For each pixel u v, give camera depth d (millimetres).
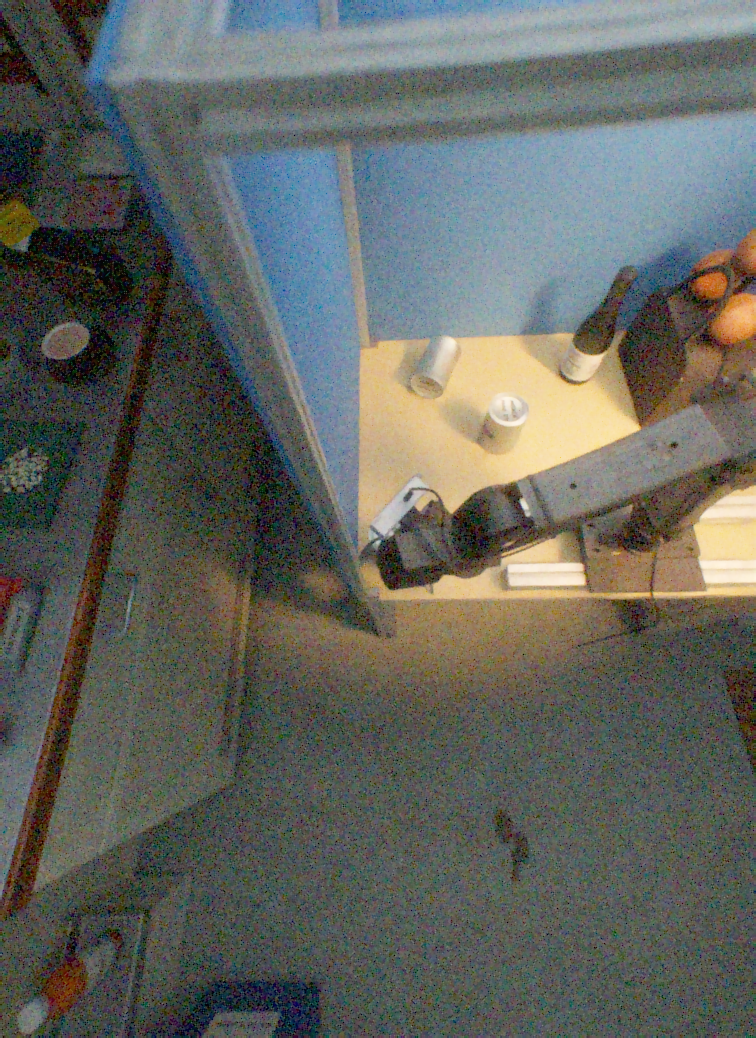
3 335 836
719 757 1345
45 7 958
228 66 131
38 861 598
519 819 1313
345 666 1495
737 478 425
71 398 836
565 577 797
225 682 1272
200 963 1237
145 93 138
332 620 1553
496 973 1196
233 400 1407
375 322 1008
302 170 416
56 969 939
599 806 1315
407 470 935
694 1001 1162
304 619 1559
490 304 962
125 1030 985
